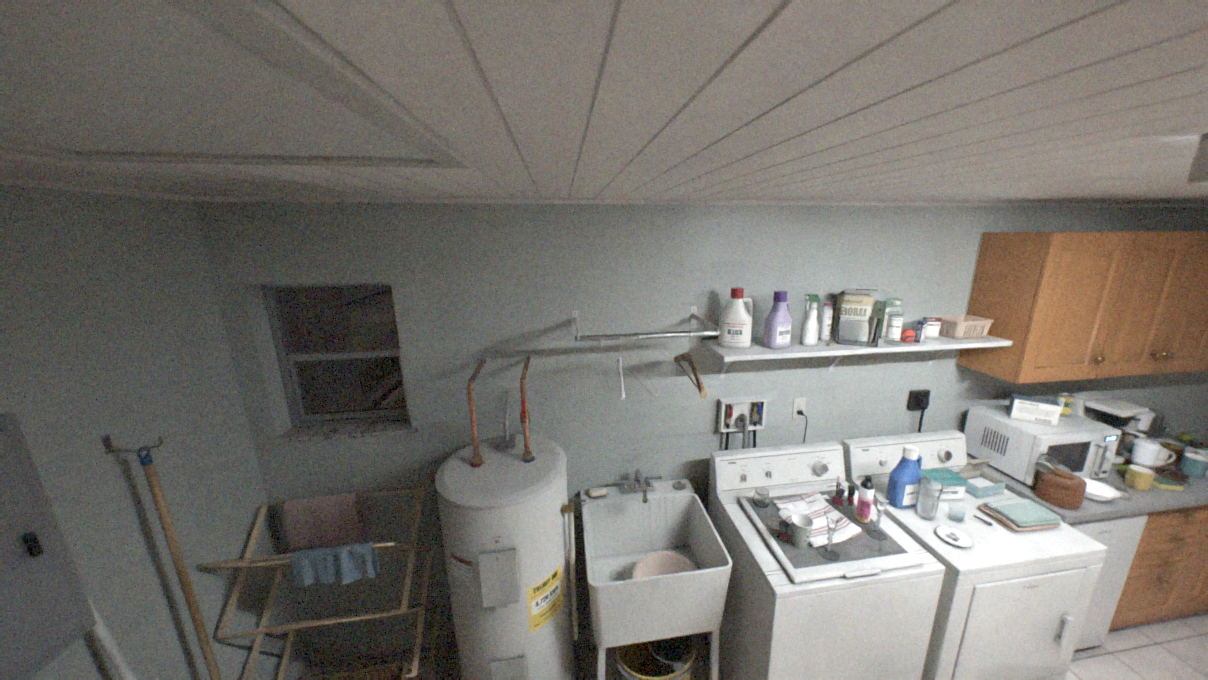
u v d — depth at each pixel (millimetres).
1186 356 2072
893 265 2039
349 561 1508
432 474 1917
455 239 1691
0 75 366
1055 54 346
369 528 1930
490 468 1580
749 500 1834
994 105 484
